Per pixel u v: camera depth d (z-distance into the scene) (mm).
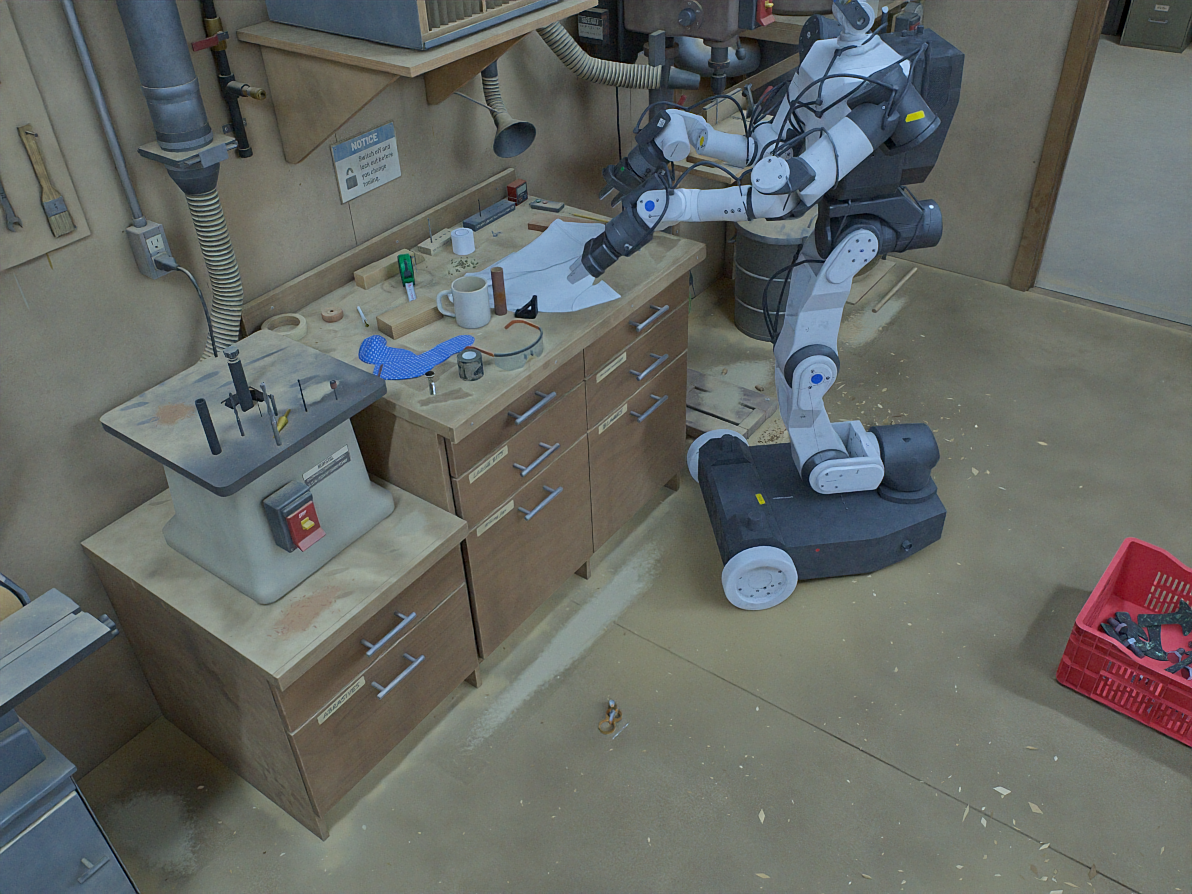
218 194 2164
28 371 1953
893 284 4183
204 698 2223
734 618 2730
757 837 2213
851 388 3587
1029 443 3299
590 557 2940
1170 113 5646
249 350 2133
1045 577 2813
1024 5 3572
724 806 2277
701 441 3071
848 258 2348
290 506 1894
